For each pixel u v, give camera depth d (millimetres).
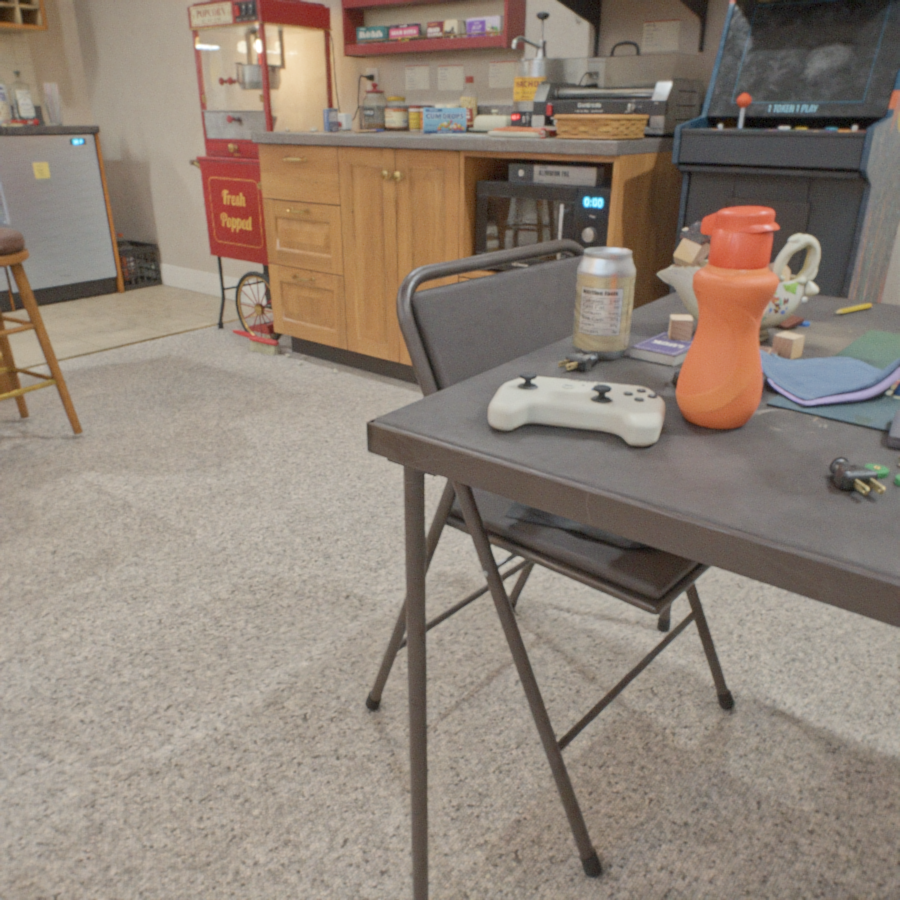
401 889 1070
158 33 4149
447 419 738
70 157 4174
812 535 536
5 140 3909
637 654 1537
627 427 671
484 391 813
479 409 763
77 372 3197
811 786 1236
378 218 2804
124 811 1189
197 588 1747
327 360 3353
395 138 2606
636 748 1309
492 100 3029
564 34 2767
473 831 1157
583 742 1321
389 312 2911
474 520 1029
